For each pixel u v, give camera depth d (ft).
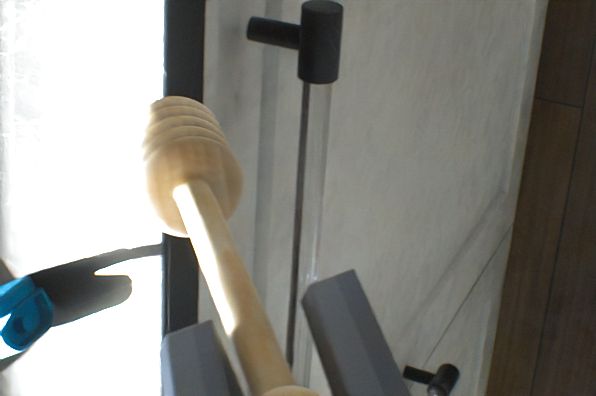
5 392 1.750
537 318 4.818
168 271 1.532
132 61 1.415
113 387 1.651
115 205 1.516
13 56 1.487
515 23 3.629
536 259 4.712
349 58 2.214
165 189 0.721
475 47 3.217
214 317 1.967
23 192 1.573
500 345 4.943
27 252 1.615
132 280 1.555
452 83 3.075
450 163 3.264
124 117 1.453
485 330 4.299
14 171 1.565
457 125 3.235
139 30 1.393
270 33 1.744
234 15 1.762
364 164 2.534
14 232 1.610
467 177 3.508
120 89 1.439
